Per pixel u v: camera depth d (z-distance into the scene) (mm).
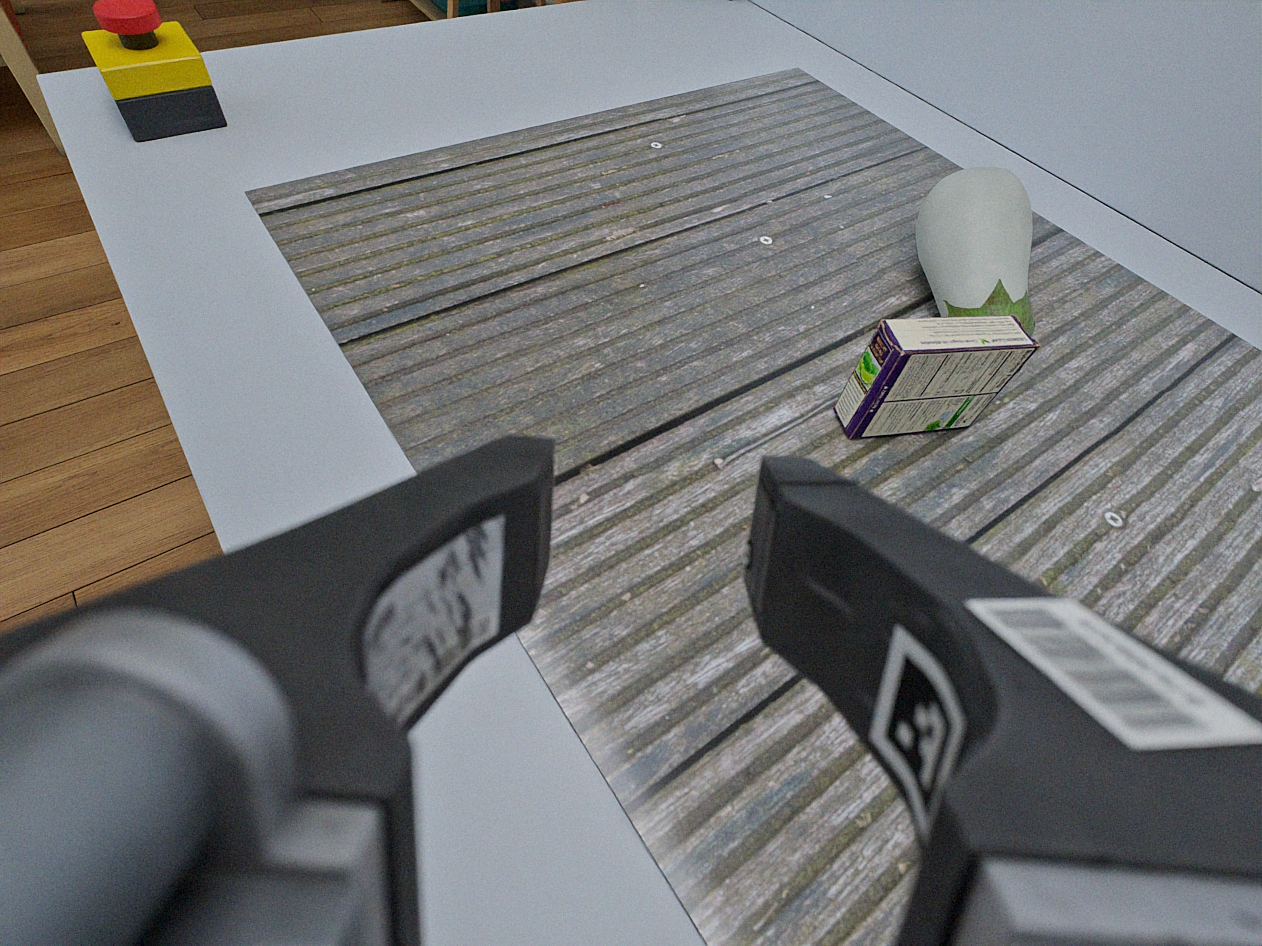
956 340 345
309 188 486
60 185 1602
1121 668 59
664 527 340
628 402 390
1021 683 56
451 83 615
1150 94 551
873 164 602
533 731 275
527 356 405
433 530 77
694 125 611
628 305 444
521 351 407
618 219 505
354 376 383
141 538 1072
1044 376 446
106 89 544
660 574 323
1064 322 486
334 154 522
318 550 70
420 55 643
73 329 1327
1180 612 343
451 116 578
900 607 75
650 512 345
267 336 395
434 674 82
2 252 1440
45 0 2182
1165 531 375
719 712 286
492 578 92
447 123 570
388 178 505
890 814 268
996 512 370
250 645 54
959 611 67
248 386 370
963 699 62
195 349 383
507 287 442
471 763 265
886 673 78
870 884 252
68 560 1037
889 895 251
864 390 368
